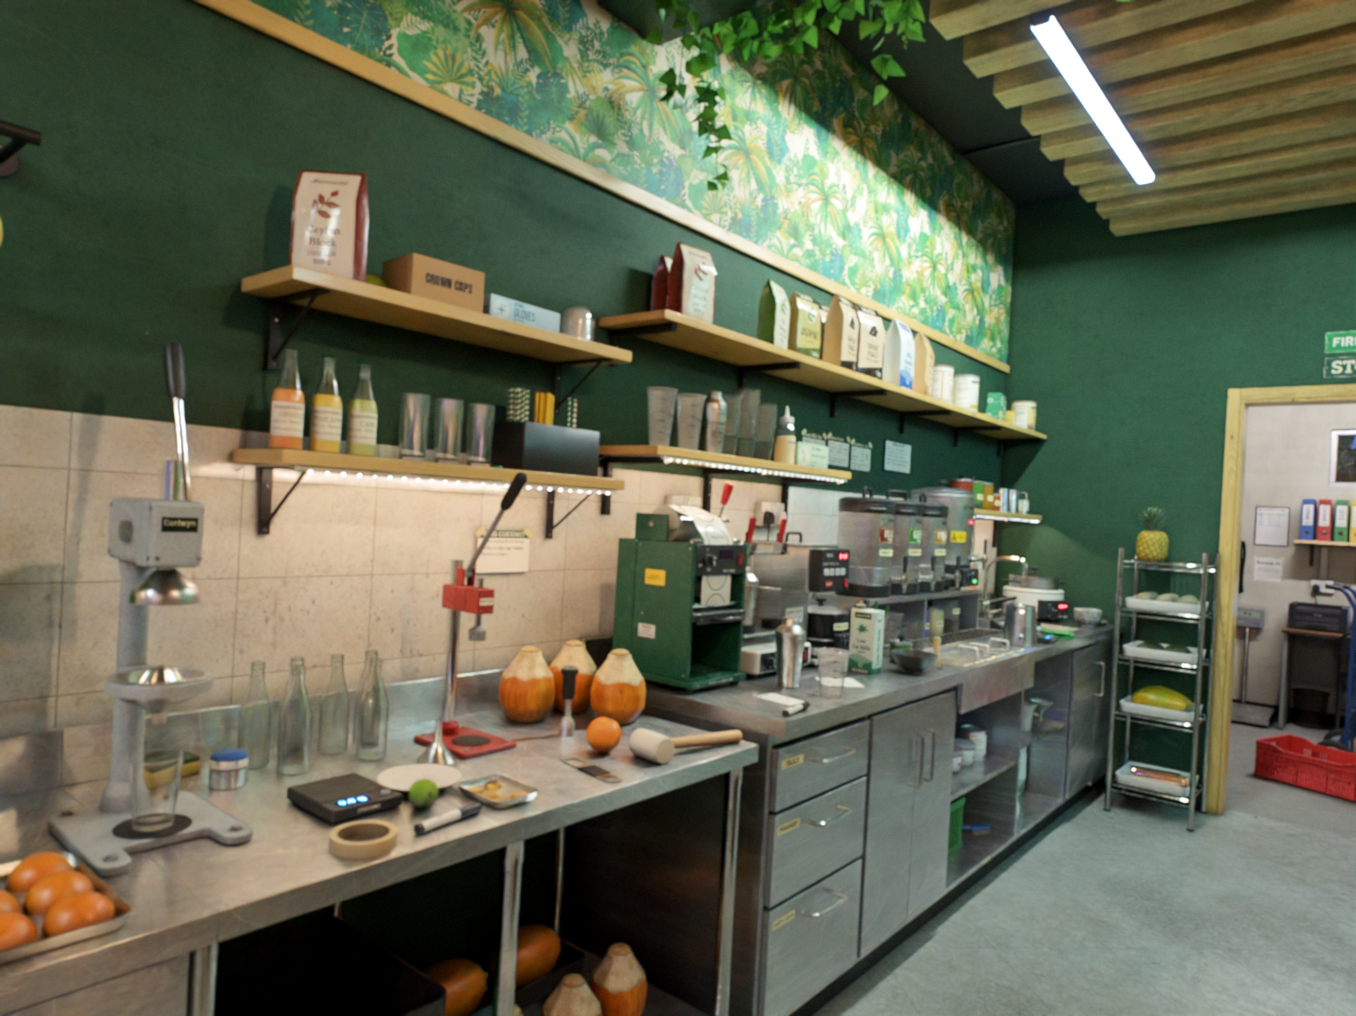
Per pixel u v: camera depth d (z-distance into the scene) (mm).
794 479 3259
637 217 2616
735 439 3054
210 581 1715
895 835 2616
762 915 2096
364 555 1970
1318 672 6718
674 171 2738
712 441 2636
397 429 2020
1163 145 3612
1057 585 4665
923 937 2904
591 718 2184
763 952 2096
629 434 2631
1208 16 2740
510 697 2085
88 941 1004
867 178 3710
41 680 1506
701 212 2851
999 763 3482
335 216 1709
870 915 2509
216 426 1711
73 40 1501
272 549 1807
